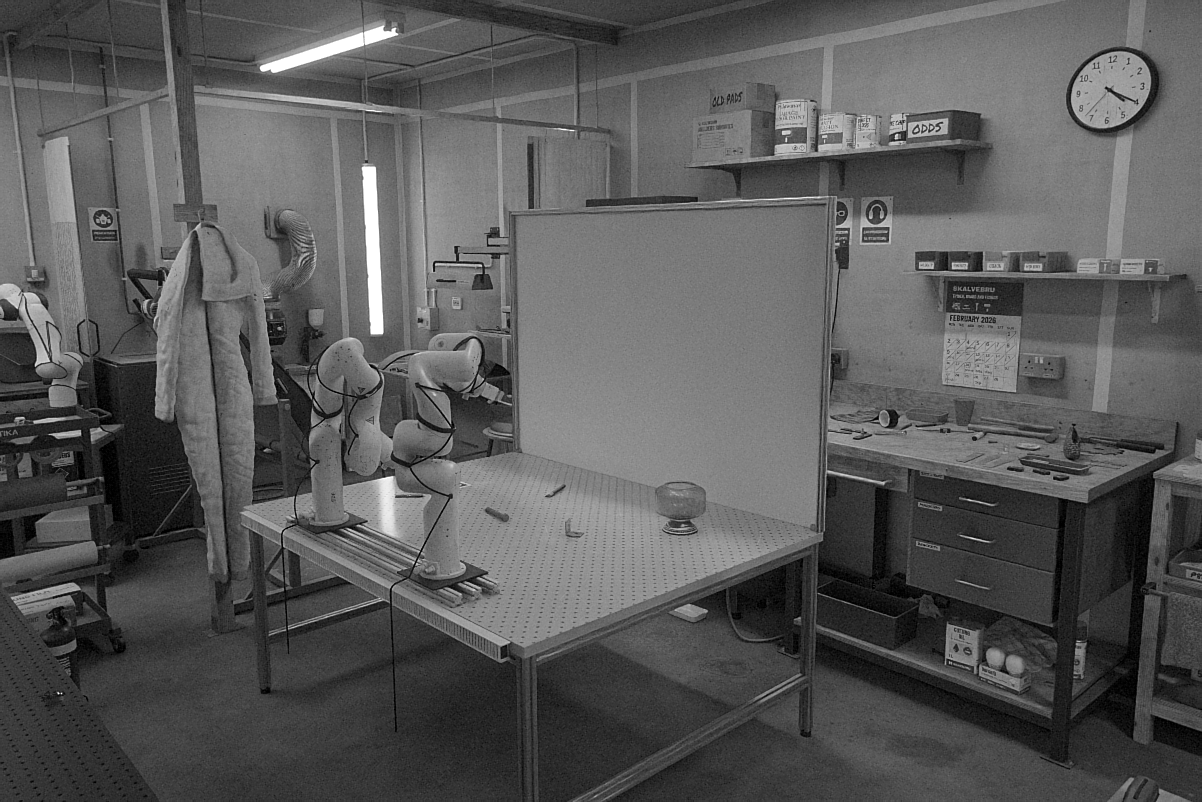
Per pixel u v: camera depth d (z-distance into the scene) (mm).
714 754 2983
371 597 4300
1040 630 3535
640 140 4920
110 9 4506
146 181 5590
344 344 2836
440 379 2450
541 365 3933
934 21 3676
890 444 3326
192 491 5151
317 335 6335
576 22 4749
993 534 2987
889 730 3126
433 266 5888
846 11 3952
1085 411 3409
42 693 1898
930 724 3165
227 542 3799
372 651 3740
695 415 3326
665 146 4794
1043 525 2868
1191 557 3040
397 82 6542
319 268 6382
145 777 2896
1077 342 3420
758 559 2755
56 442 3661
